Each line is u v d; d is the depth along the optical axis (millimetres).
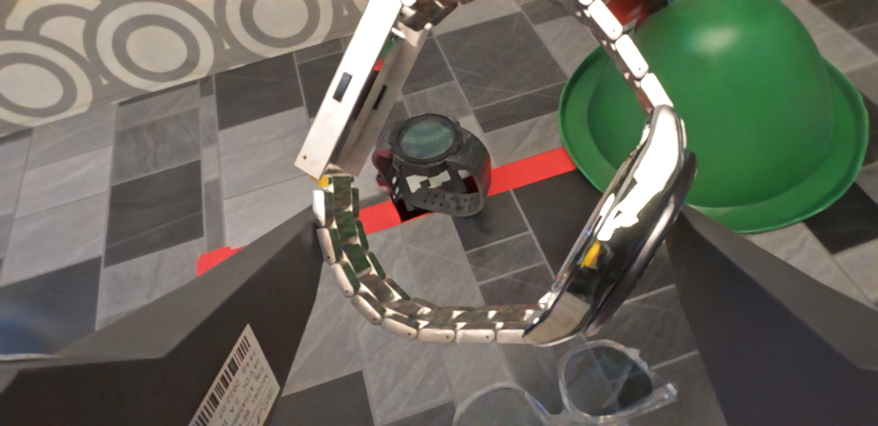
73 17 501
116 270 447
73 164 528
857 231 392
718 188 400
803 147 393
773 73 348
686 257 112
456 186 458
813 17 531
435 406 354
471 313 126
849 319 78
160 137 537
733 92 351
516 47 554
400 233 437
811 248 388
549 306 104
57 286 445
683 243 113
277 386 108
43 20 495
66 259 460
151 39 538
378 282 131
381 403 359
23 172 530
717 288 100
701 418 331
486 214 438
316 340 391
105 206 491
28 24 494
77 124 563
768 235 398
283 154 503
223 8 537
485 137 487
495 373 362
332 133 118
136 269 446
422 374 367
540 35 561
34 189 514
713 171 390
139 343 79
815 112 384
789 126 373
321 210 122
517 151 473
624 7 390
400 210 450
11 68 518
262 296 101
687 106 367
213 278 96
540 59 539
